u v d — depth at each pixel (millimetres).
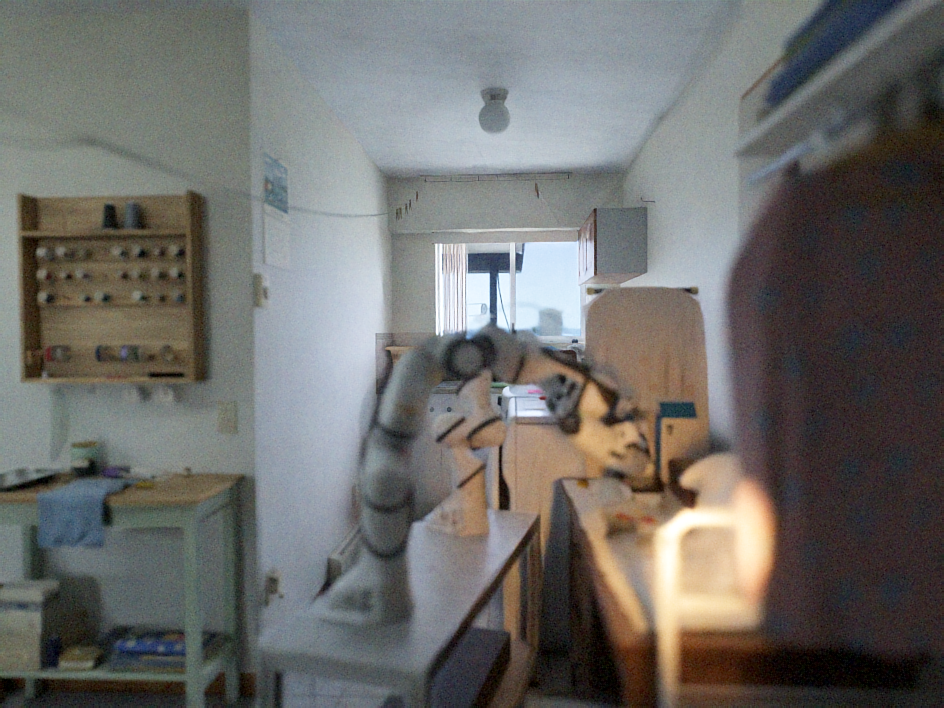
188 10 2289
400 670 1301
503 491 2672
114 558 2353
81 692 2360
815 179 816
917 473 816
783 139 1399
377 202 4466
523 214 4769
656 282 3668
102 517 2014
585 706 1461
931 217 825
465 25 2426
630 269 3911
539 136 3821
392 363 4955
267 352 2431
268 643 1404
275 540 2503
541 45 2601
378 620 1489
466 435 2157
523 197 4766
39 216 2331
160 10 2294
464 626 1537
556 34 2505
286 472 2629
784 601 815
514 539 2091
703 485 1589
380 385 4429
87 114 2319
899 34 902
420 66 2799
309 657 1362
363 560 1538
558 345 4902
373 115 3429
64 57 2318
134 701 2300
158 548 2342
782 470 819
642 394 2499
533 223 4767
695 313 2500
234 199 2295
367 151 4114
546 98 3196
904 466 812
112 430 2341
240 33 2280
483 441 2154
